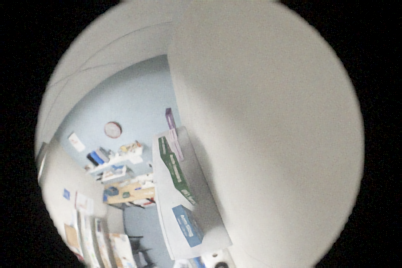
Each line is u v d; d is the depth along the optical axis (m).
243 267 0.196
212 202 0.449
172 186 0.520
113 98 0.821
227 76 0.083
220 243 0.309
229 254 0.505
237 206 0.162
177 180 0.230
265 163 0.072
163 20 0.087
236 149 0.118
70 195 0.571
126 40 0.118
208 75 0.120
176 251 0.288
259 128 0.070
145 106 1.082
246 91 0.068
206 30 0.066
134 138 1.336
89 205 1.004
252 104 0.068
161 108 1.184
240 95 0.077
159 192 0.498
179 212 0.262
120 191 1.736
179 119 1.395
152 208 2.298
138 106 1.043
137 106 1.037
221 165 0.196
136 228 1.849
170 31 0.166
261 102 0.058
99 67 0.185
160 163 0.627
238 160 0.121
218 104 0.127
